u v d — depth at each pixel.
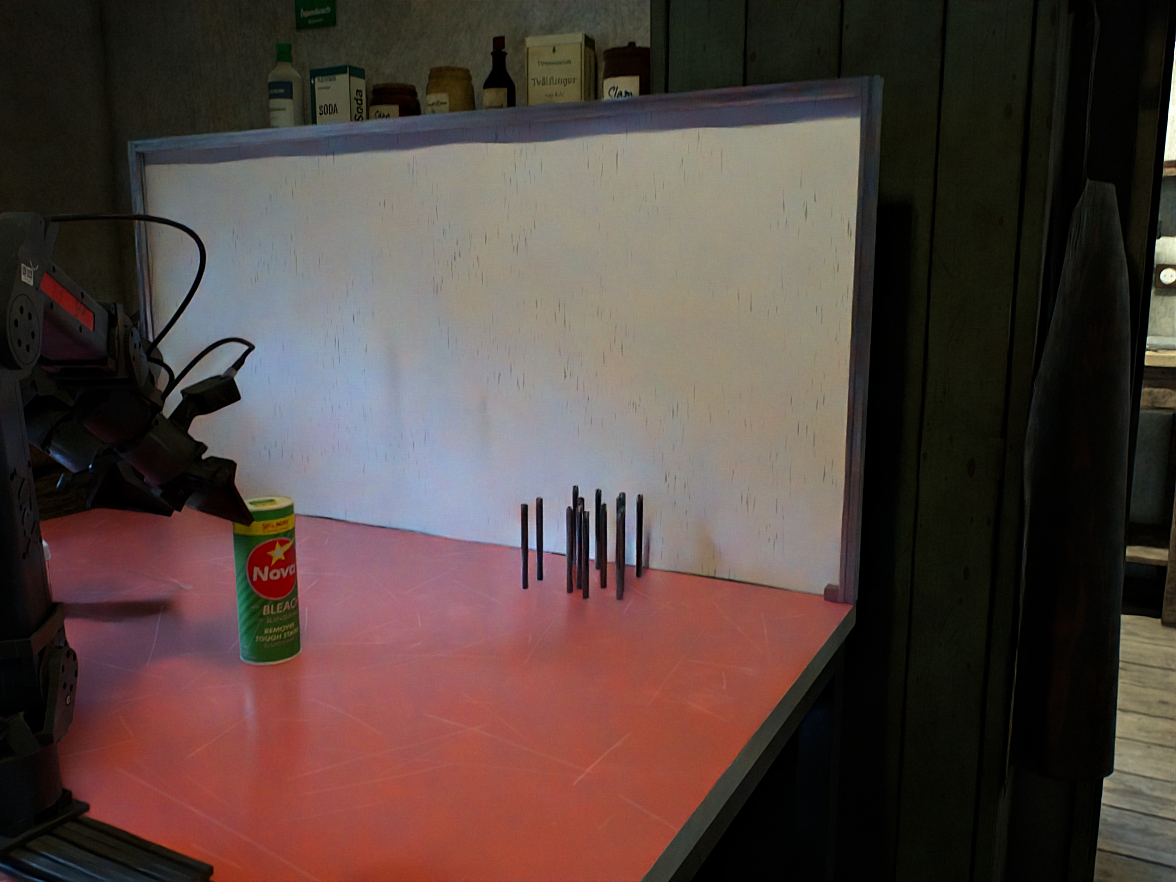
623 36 1.871
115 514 1.757
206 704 0.991
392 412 1.633
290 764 0.872
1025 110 1.252
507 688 1.030
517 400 1.517
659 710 0.980
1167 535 3.522
